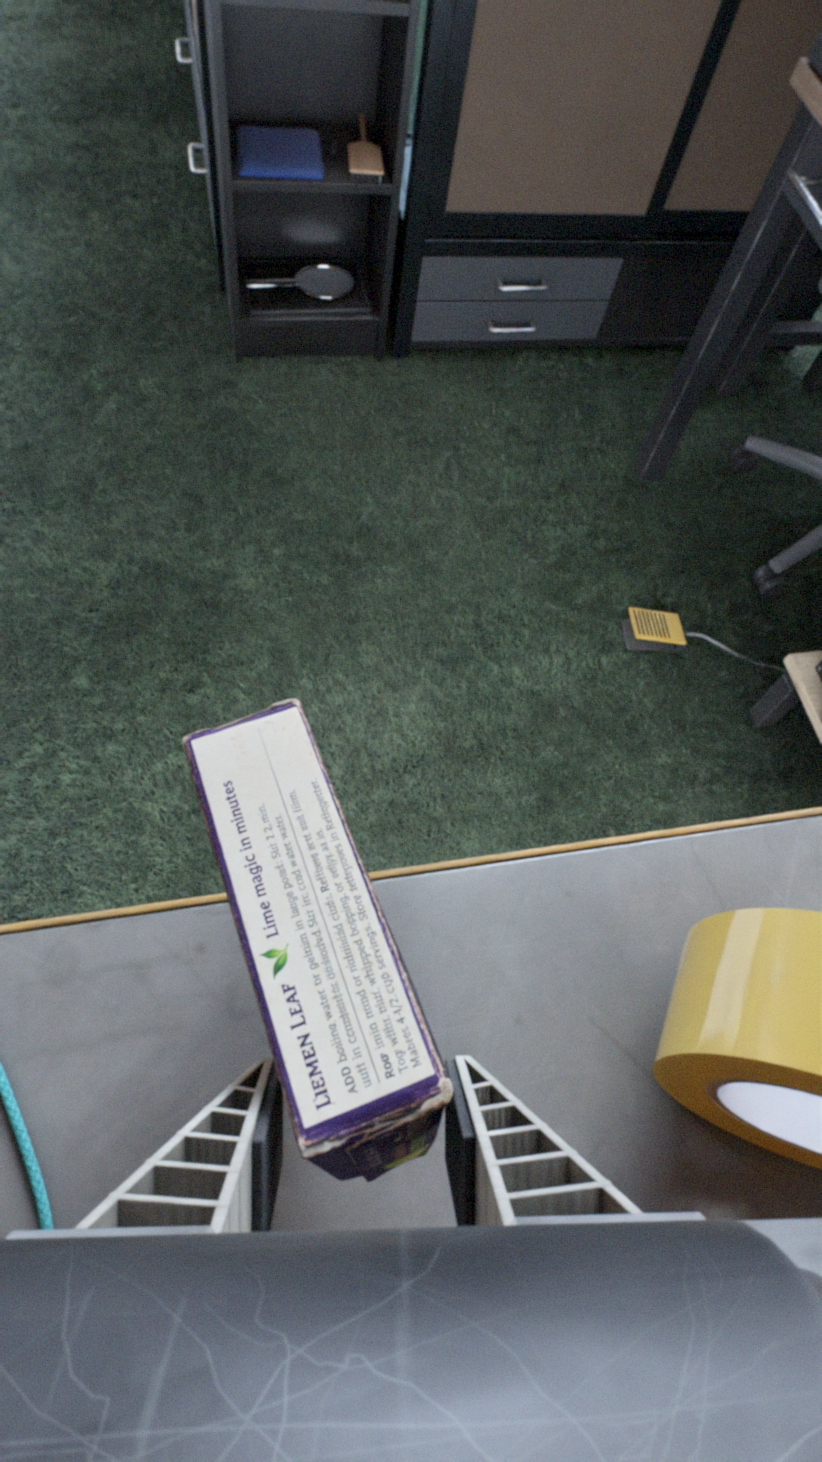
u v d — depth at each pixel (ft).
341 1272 0.165
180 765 4.251
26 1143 0.720
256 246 5.697
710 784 4.601
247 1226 0.422
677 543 5.468
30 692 4.358
